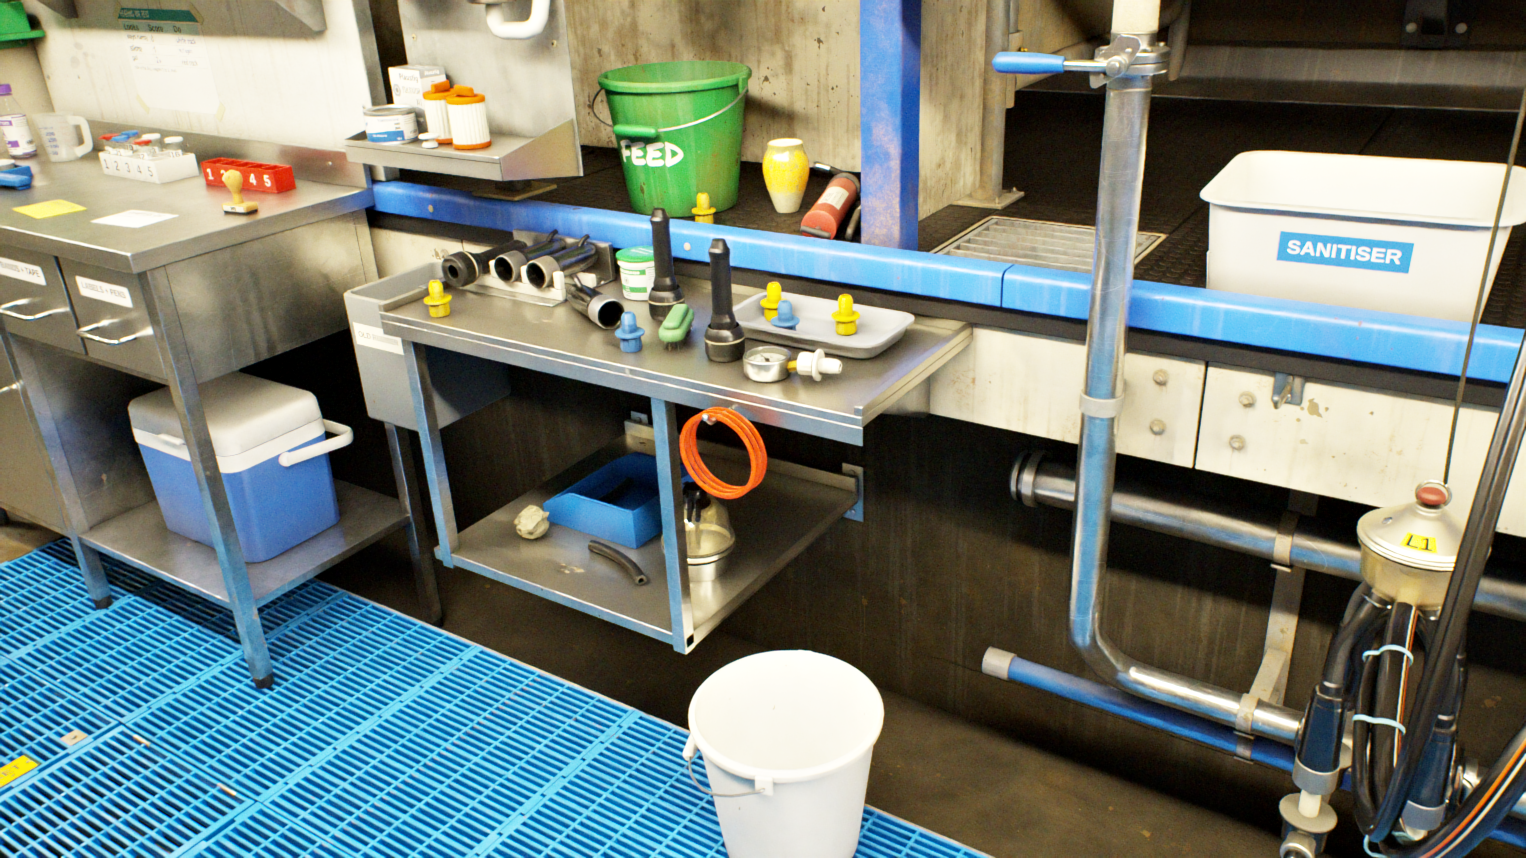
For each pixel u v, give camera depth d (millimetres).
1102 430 1554
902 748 2256
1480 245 1390
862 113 1769
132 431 2601
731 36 2325
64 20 2705
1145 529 1954
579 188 2390
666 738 2131
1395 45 2783
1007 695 2249
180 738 2211
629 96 2044
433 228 2261
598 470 2298
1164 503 1765
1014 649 2198
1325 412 1477
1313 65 2866
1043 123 2785
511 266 1929
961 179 2048
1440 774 1329
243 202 2147
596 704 2233
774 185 2105
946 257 1695
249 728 2225
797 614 2480
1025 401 1703
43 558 2859
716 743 1883
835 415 1474
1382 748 1155
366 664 2394
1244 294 1491
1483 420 1382
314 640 2471
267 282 2149
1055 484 1850
